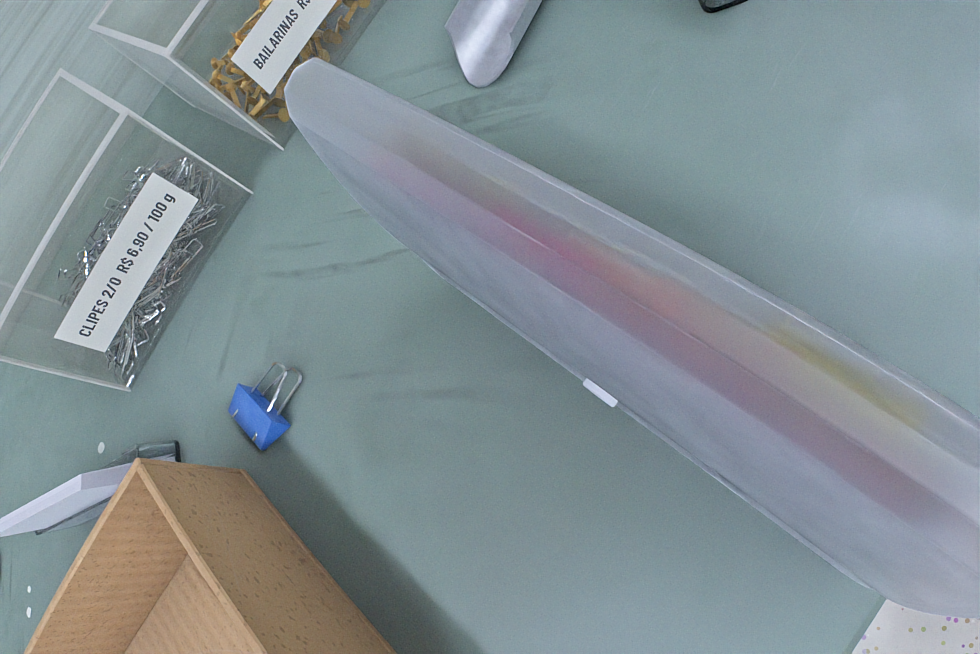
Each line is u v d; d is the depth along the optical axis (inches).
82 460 12.52
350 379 10.00
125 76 15.67
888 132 7.48
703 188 8.39
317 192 11.71
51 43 13.66
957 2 7.48
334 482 9.52
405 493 8.93
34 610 11.93
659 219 8.53
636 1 9.87
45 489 12.87
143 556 9.30
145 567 9.47
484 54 10.83
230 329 11.60
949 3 7.54
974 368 6.30
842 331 7.08
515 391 8.67
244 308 11.61
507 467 8.38
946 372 6.43
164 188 10.90
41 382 14.19
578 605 7.44
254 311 11.46
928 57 7.49
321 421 9.99
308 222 11.56
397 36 12.16
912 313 6.77
